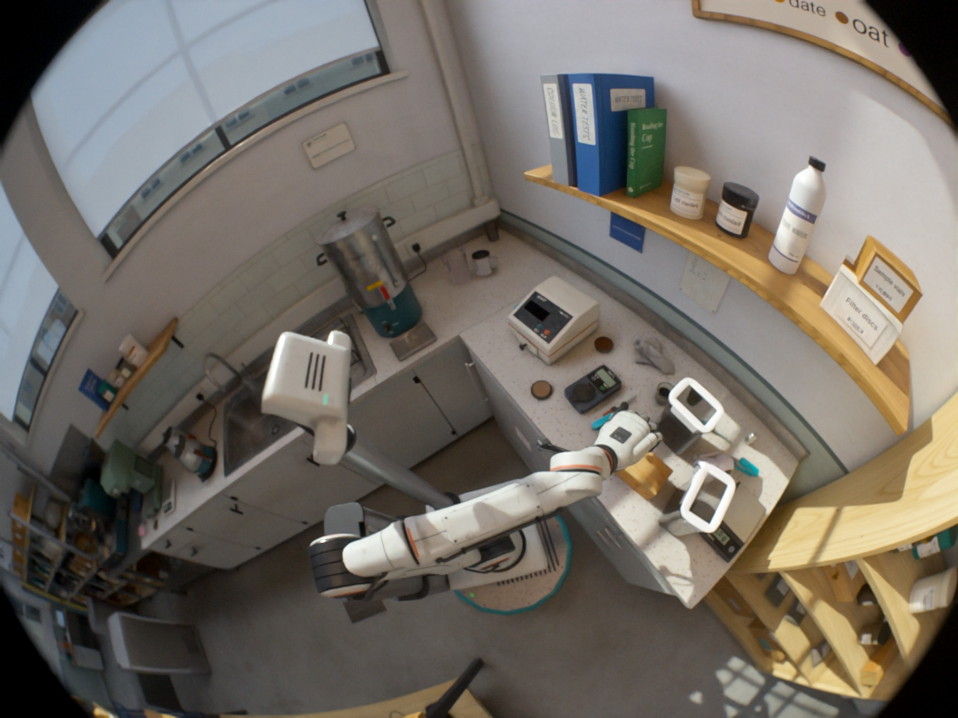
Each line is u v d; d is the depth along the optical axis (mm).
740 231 438
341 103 834
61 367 481
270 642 1159
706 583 517
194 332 1040
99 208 419
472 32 720
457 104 1042
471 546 381
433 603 1328
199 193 726
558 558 1170
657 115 452
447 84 949
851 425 387
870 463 310
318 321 1447
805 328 317
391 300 1057
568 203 1073
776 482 597
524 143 1035
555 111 528
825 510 412
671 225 505
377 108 926
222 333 1148
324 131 875
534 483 427
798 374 540
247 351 1250
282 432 1100
